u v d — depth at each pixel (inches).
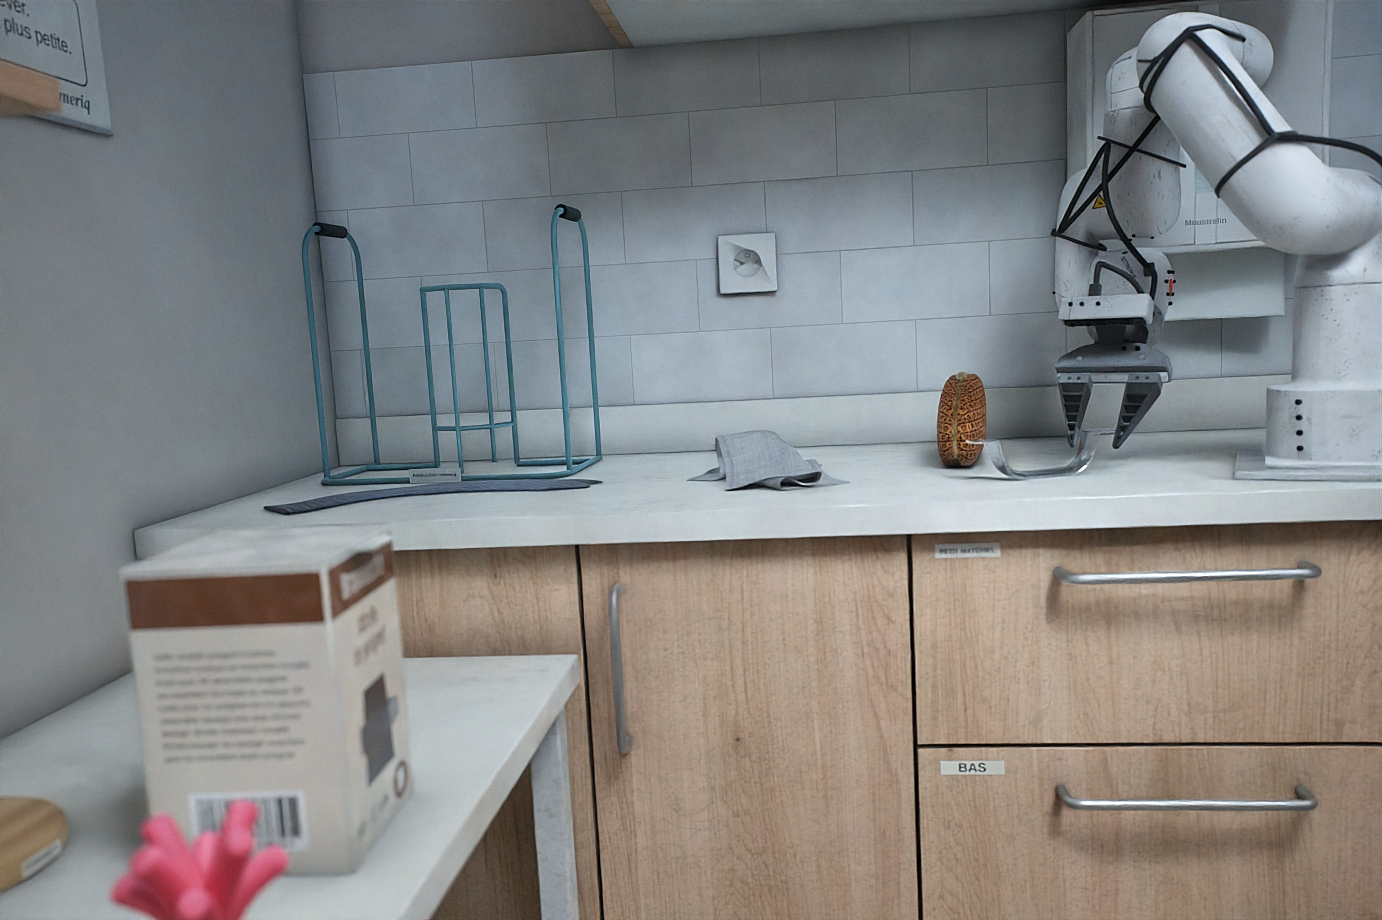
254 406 55.02
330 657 25.60
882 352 60.29
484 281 62.19
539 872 42.73
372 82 61.36
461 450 57.52
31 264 39.74
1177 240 53.88
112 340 44.11
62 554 40.73
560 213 53.83
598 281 61.48
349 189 62.33
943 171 58.65
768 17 55.18
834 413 60.72
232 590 25.51
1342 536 40.46
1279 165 39.18
